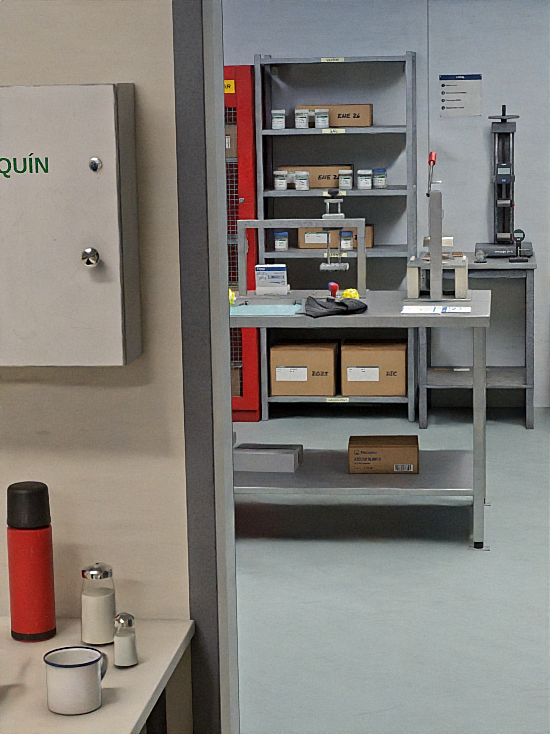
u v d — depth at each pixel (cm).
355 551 633.1
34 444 308.7
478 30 873.1
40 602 296.8
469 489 629.6
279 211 900.5
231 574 324.2
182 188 296.7
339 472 660.8
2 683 277.5
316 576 602.3
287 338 910.8
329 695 486.0
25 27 296.8
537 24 869.1
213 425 303.8
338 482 644.5
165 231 299.5
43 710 265.2
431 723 463.4
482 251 837.6
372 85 884.1
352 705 477.9
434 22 875.2
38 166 284.9
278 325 625.3
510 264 831.2
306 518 681.9
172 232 299.4
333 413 894.2
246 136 851.0
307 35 884.1
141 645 294.9
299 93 889.3
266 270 677.3
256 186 865.1
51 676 262.9
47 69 297.5
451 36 875.3
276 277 678.0
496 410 893.5
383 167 890.1
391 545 640.2
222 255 313.3
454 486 634.6
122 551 309.9
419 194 890.1
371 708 475.3
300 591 585.1
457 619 551.6
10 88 283.4
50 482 309.4
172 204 298.6
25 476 309.8
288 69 888.1
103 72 296.4
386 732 457.7
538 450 796.6
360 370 870.8
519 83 874.8
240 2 885.6
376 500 708.7
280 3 883.2
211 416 302.6
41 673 281.9
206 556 306.8
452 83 878.5
